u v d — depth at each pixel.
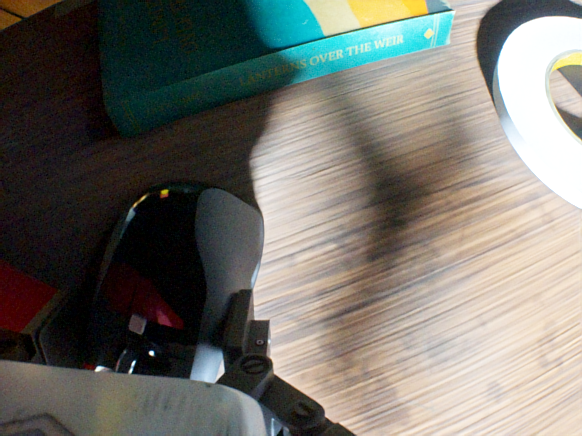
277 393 0.122
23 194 0.223
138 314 0.160
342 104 0.231
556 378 0.169
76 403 0.088
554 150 0.199
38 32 0.277
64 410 0.085
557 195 0.203
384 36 0.227
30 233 0.213
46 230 0.213
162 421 0.086
